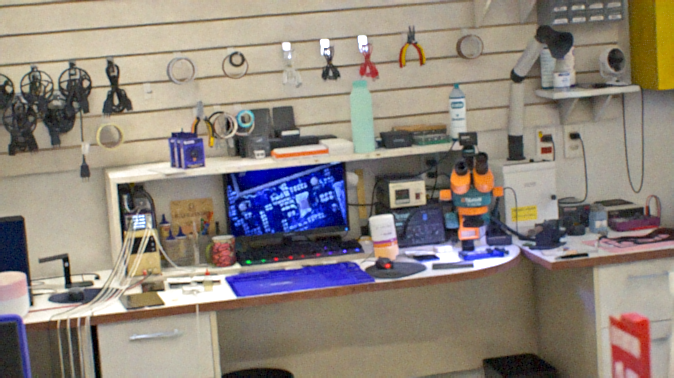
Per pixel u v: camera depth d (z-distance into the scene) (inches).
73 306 185.48
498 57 215.30
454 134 205.68
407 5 211.90
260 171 204.55
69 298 188.51
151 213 197.67
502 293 217.65
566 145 219.70
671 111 223.04
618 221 209.13
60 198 204.97
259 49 207.58
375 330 214.14
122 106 198.56
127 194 196.51
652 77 213.40
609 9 217.08
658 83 211.82
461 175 192.80
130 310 181.13
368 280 187.40
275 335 210.99
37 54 201.10
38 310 184.24
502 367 216.67
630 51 220.05
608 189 222.45
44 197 204.47
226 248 199.17
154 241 196.92
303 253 200.99
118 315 180.76
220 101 207.33
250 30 206.96
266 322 210.46
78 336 194.82
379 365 214.95
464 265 191.65
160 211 207.34
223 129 202.91
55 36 201.31
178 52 205.09
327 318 212.34
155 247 197.05
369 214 213.97
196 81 206.24
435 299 215.52
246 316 209.72
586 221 213.57
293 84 209.26
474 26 214.45
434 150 202.84
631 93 221.28
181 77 205.72
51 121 201.04
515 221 210.15
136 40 203.73
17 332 151.88
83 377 180.34
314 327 212.09
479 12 211.17
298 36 208.54
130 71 204.10
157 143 206.17
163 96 205.52
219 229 204.95
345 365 213.83
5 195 203.29
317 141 204.38
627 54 220.34
